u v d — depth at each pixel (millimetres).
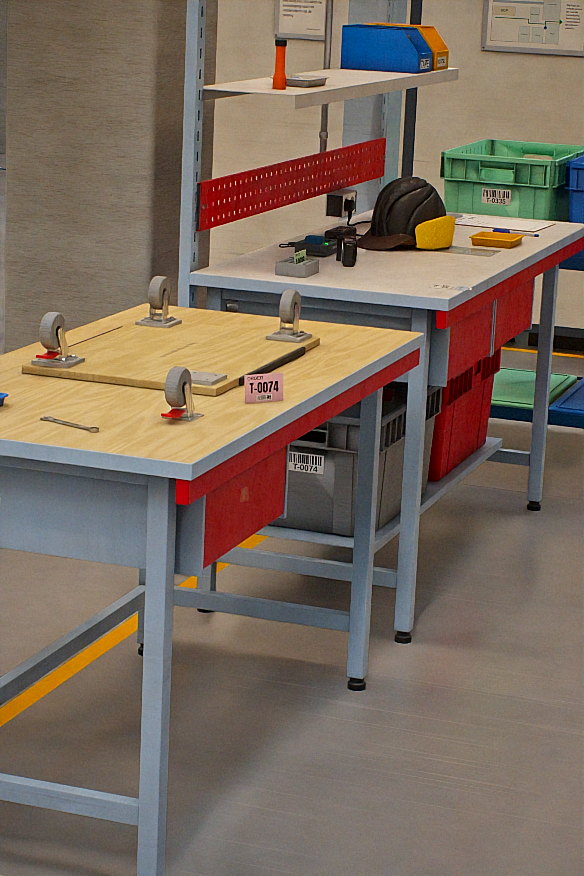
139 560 3805
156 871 3844
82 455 3642
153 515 3698
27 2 5868
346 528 5453
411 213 5765
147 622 3745
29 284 6043
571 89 8967
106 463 3629
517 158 7003
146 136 5829
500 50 9024
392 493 5598
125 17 5779
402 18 7168
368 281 5239
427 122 9206
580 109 8971
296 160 5866
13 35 5902
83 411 3923
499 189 7057
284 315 4584
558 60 8960
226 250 9643
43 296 6036
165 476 3597
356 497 4885
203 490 3659
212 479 3694
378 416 4841
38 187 5971
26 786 3905
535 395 6564
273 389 4079
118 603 4970
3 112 16059
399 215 5761
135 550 3803
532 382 7546
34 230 6003
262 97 9436
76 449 3644
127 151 5858
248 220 9577
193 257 5294
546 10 8924
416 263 5565
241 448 3797
